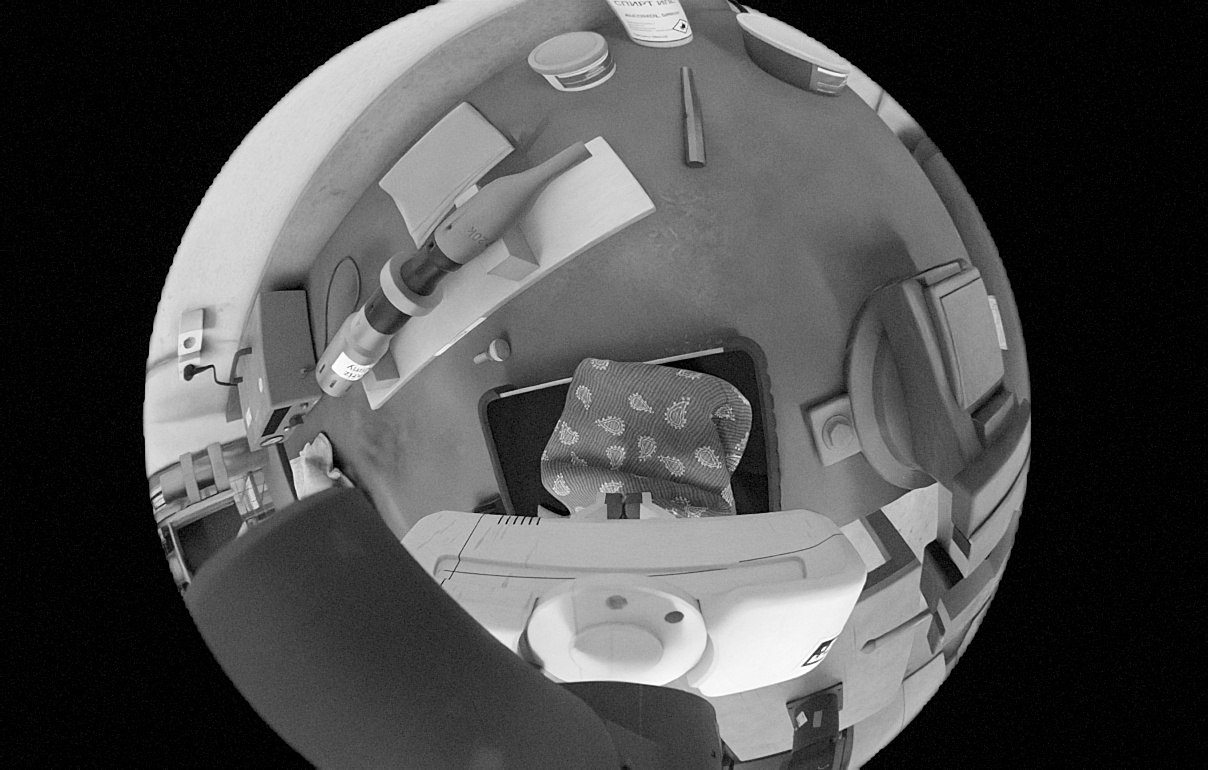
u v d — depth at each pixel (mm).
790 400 228
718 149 201
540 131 245
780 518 138
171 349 203
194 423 452
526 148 253
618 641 93
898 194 144
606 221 236
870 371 182
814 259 198
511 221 209
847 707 229
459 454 345
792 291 211
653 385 207
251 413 390
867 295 187
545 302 279
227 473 442
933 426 127
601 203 234
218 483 394
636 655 94
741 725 291
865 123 127
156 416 213
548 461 254
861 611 219
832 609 77
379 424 388
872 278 181
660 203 230
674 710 52
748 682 88
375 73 147
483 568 123
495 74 237
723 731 303
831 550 103
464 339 315
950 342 96
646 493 197
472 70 214
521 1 108
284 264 348
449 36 143
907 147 419
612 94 213
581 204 239
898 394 166
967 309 82
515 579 117
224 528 423
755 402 205
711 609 90
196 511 306
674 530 140
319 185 262
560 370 287
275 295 352
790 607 78
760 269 216
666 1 83
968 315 83
